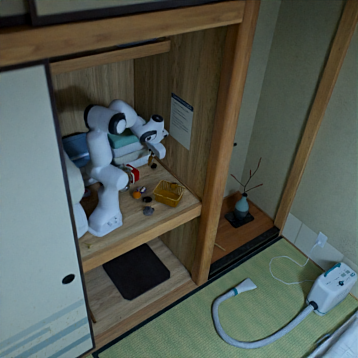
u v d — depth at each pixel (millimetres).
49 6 1076
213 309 2597
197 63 1919
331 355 2247
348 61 2213
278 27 2524
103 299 2629
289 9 2409
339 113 2378
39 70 1161
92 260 1967
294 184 2848
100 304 2598
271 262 2995
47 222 1531
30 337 1891
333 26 2210
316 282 2552
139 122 2119
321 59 2346
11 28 1066
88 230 2088
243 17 1546
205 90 1942
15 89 1149
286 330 2514
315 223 2865
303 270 2957
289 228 3119
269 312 2651
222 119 1872
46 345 2017
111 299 2633
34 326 1861
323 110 2430
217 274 2863
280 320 2609
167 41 2029
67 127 2419
